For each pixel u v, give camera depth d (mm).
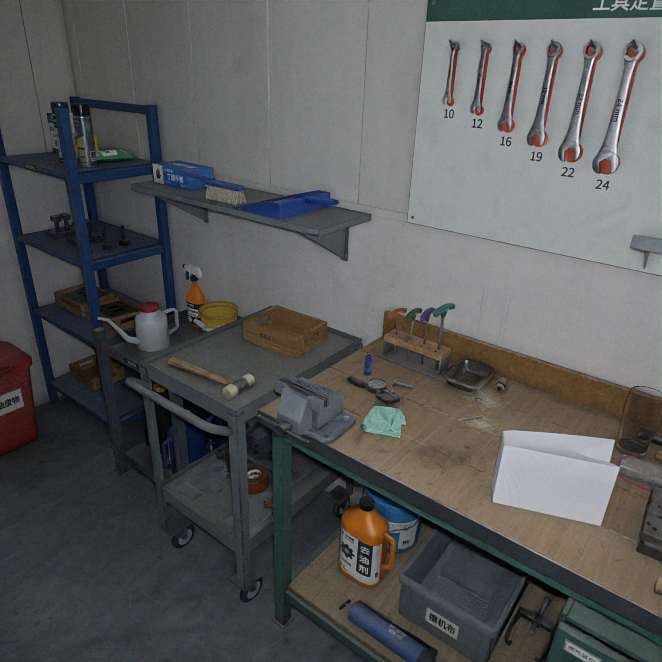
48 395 2923
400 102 1592
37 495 2320
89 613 1835
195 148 2201
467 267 1630
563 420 1458
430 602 1560
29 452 2570
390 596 1723
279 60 1808
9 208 2472
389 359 1727
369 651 1578
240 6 1835
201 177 1895
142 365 1726
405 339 1701
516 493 1146
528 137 1355
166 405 1541
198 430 2222
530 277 1521
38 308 2704
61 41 2483
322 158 1829
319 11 1659
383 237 1780
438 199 1595
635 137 1245
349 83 1675
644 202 1275
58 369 2946
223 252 2303
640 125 1232
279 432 1300
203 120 2121
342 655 1731
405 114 1594
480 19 1367
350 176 1783
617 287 1390
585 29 1237
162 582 1952
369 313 1920
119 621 1812
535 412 1488
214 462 2083
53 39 2454
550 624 1623
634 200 1287
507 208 1479
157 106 2261
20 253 2565
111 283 2968
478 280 1622
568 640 1093
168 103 2214
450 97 1453
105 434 2710
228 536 1741
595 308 1440
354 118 1704
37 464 2496
